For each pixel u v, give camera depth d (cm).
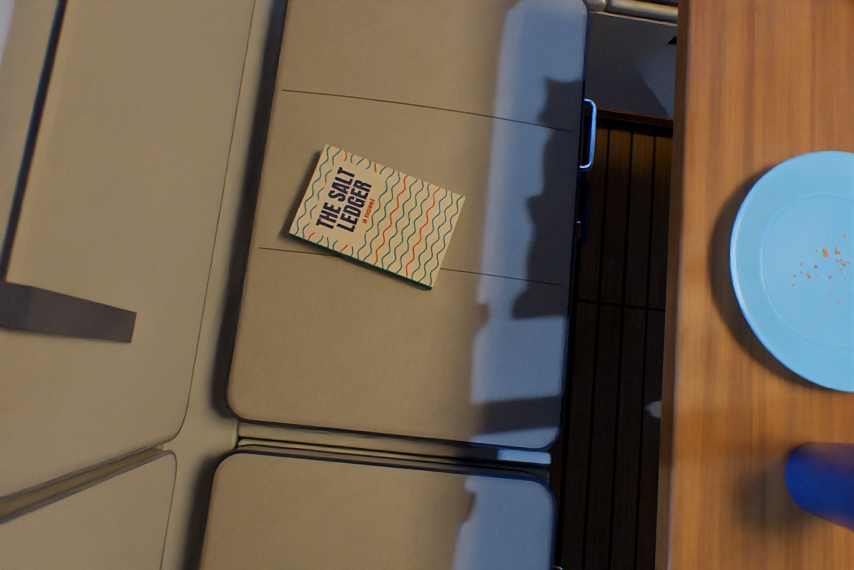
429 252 68.1
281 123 72.2
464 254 70.9
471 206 71.9
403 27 74.8
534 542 67.6
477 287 70.5
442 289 69.9
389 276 69.6
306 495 65.8
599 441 116.7
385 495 66.7
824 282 45.1
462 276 70.5
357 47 73.8
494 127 73.8
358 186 68.5
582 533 113.8
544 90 75.7
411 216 68.6
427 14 75.6
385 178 68.9
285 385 67.4
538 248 72.6
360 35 74.1
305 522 65.2
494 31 76.0
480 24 76.0
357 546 65.1
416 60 74.0
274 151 71.6
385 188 68.8
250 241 70.1
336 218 67.7
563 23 77.7
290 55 73.6
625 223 124.1
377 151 71.8
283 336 68.0
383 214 68.3
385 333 68.7
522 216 72.7
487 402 69.1
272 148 71.7
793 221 45.6
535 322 71.2
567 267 73.1
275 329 68.1
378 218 68.2
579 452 116.0
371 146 71.8
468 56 74.9
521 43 76.2
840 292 45.1
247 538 64.5
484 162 72.9
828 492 38.5
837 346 44.3
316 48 73.7
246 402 67.0
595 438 116.7
